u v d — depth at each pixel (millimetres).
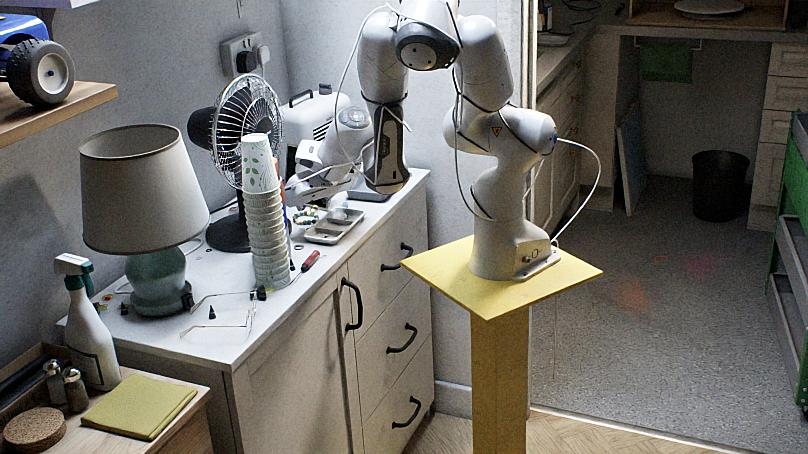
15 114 1275
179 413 1554
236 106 1925
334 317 2041
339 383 2116
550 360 3051
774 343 3074
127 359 1751
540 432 2706
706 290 3424
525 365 2130
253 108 2022
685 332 3165
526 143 1804
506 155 1836
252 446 1757
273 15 2404
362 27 1696
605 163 3957
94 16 1790
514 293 1911
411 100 2387
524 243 1955
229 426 1711
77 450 1477
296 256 1995
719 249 3723
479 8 2196
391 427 2456
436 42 1586
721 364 2978
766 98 3555
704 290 3424
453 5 1650
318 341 1981
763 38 3425
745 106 4164
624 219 4034
